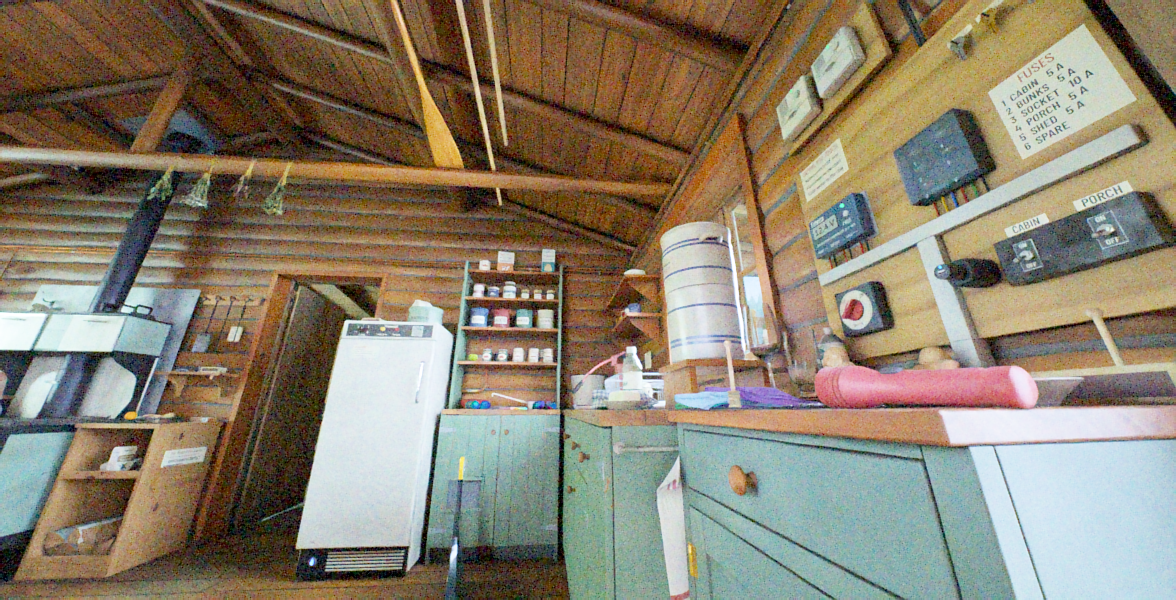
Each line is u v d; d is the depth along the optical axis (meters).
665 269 1.191
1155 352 0.419
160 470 2.099
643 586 0.723
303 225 3.155
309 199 3.231
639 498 0.777
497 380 2.897
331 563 1.883
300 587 1.798
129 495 2.322
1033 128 0.516
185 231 3.004
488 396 2.849
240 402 2.629
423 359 2.255
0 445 1.799
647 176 2.425
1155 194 0.405
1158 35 0.388
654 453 0.812
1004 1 0.553
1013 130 0.539
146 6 2.225
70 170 2.827
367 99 2.634
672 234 1.182
